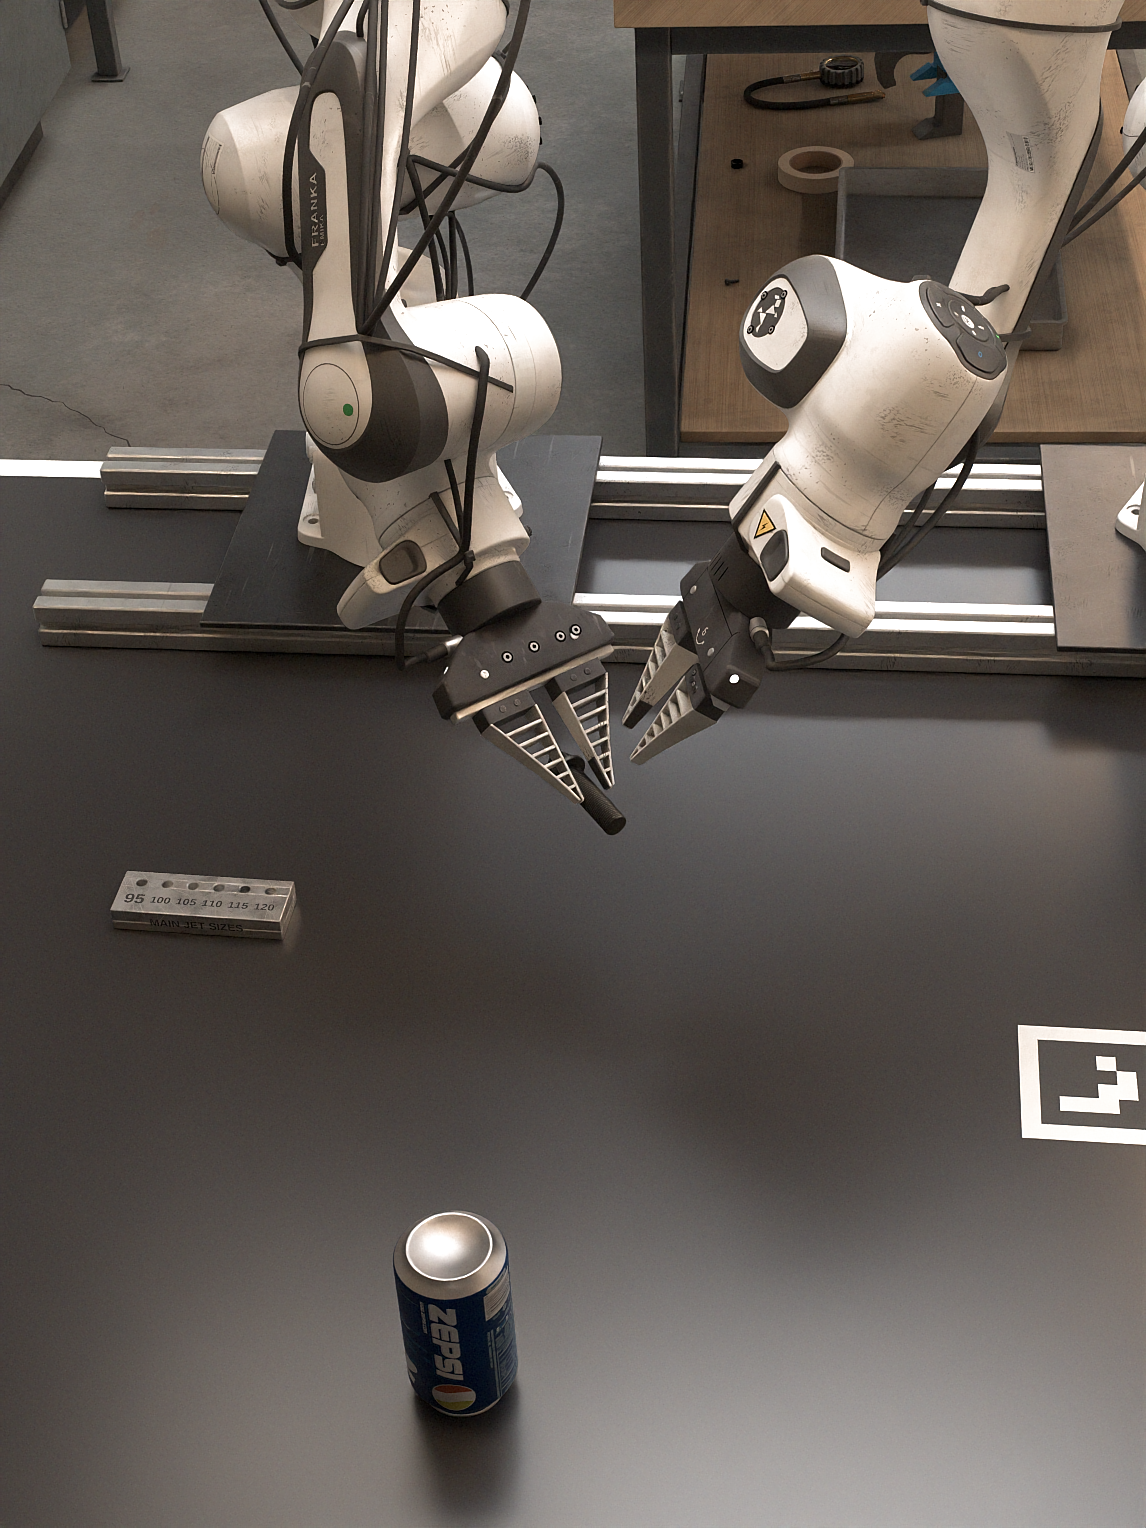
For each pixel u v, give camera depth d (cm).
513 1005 158.7
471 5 140.1
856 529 137.7
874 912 164.4
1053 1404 132.3
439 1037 156.6
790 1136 148.6
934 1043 154.4
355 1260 142.3
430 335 140.7
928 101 377.4
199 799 177.1
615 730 181.5
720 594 144.8
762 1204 144.4
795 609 142.6
